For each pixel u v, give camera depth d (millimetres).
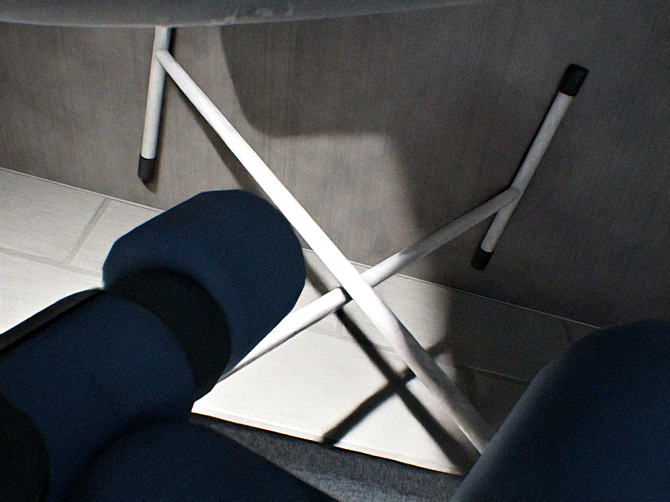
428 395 1028
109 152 1165
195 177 1182
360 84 1058
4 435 58
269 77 1063
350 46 1024
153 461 60
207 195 100
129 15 106
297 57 1040
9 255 1025
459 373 1089
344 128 1105
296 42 1026
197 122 1119
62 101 1115
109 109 1117
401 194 1170
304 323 706
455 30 998
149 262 89
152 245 87
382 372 1041
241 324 89
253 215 97
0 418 59
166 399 74
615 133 1073
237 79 1069
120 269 92
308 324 713
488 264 1244
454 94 1056
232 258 89
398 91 1060
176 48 1047
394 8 103
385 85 1056
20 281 987
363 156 1132
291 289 100
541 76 1028
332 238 1236
